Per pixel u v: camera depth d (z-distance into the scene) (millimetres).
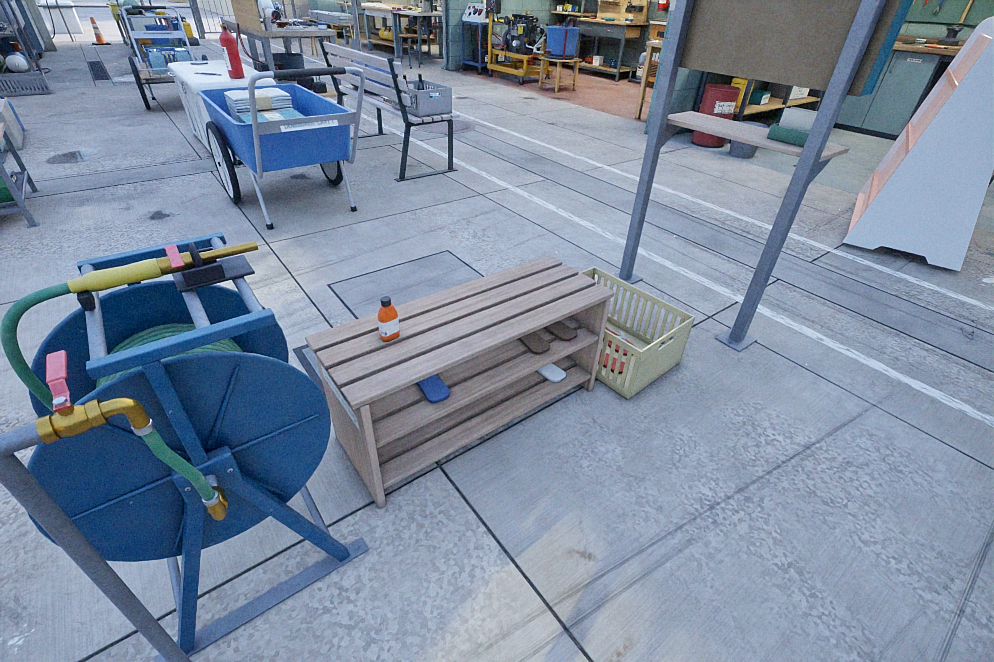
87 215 3001
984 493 1540
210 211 3120
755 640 1165
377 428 1316
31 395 957
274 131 2464
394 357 1301
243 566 1265
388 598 1213
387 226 3031
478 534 1362
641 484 1520
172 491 917
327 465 1535
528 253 2798
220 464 898
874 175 3401
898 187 2733
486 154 4380
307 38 11803
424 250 2780
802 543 1376
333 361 1278
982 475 1599
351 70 2366
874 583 1289
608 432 1693
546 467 1560
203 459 875
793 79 1682
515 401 1675
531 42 7339
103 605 1175
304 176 3721
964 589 1285
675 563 1314
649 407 1802
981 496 1530
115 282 811
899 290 2601
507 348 1626
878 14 1434
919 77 5029
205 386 854
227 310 1112
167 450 707
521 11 8609
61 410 593
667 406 1810
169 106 5453
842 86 1536
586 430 1697
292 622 1160
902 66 5107
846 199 3750
